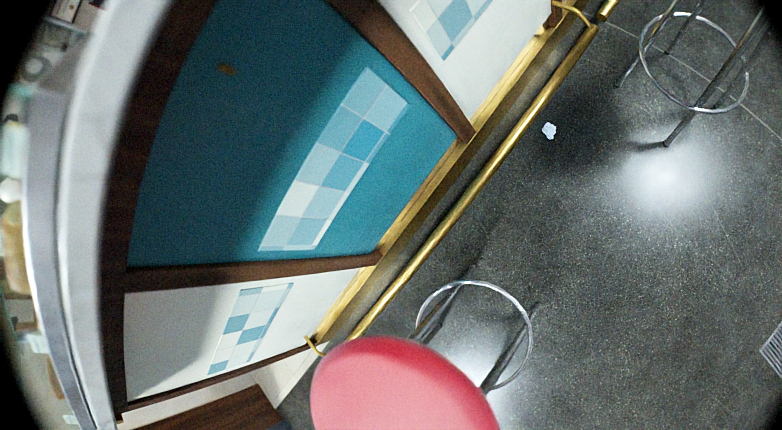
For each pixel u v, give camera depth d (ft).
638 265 2.504
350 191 2.243
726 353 1.837
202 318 1.862
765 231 1.707
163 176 1.050
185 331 1.786
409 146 2.427
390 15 1.307
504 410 3.076
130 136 0.795
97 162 0.444
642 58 1.862
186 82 0.880
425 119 2.312
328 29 1.178
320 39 1.191
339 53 1.326
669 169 2.357
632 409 2.321
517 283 3.163
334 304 3.800
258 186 1.550
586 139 2.842
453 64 2.036
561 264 2.934
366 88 1.621
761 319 1.645
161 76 0.758
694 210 2.200
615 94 2.658
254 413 4.856
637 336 2.430
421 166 2.825
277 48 1.075
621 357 2.490
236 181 1.407
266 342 2.937
